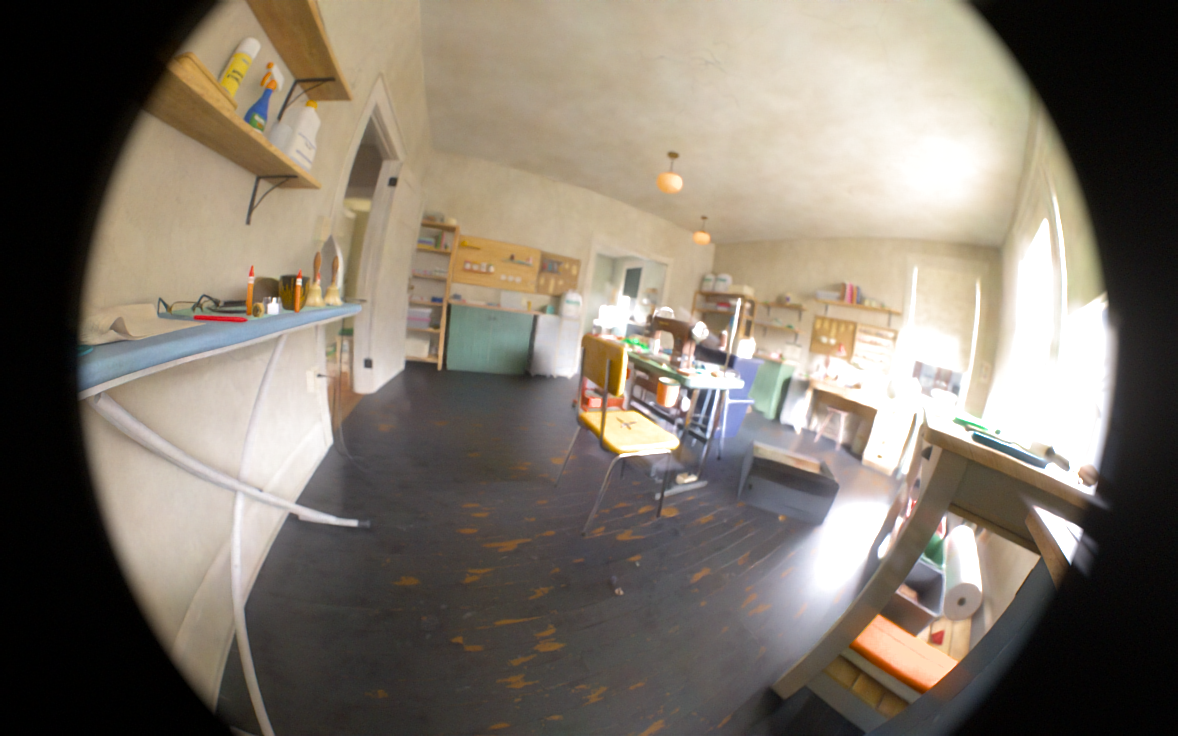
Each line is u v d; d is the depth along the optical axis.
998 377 0.982
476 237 3.377
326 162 0.779
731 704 0.399
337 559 0.630
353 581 0.585
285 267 0.713
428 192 2.979
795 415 3.253
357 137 0.942
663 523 1.314
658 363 1.601
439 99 1.800
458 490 1.274
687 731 0.336
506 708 0.379
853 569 0.871
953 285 1.601
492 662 0.510
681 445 1.510
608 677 0.521
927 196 1.277
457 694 0.379
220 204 0.282
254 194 0.411
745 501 1.542
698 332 1.505
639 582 0.922
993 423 0.912
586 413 1.450
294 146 0.424
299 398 0.927
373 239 1.825
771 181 2.429
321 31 0.217
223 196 0.283
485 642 0.569
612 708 0.420
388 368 2.424
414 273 2.870
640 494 1.559
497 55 1.324
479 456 1.638
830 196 2.203
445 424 1.933
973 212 0.954
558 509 1.316
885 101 0.776
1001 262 0.950
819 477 1.373
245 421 0.518
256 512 0.480
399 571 0.713
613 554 1.066
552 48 1.273
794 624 0.655
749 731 0.295
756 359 2.500
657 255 4.660
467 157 3.062
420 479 1.262
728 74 1.238
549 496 1.408
